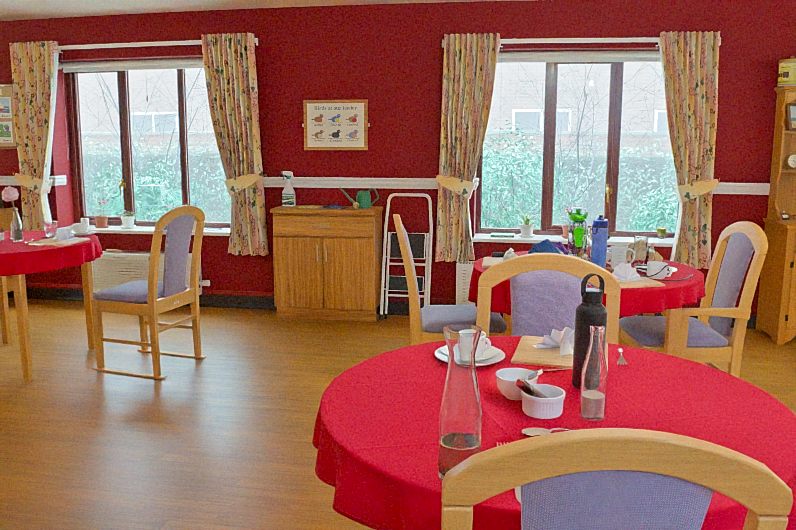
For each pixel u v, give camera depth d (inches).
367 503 50.03
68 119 233.72
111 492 104.67
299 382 154.61
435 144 206.28
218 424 131.08
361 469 50.44
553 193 213.29
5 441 121.98
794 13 184.74
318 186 213.67
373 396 63.30
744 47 188.29
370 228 200.65
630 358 74.42
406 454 51.43
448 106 200.18
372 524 50.05
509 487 34.98
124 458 116.26
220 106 209.43
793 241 177.86
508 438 54.23
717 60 184.38
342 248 202.96
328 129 210.19
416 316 130.85
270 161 215.14
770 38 186.80
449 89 198.08
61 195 231.77
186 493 104.80
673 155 193.16
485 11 197.72
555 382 67.00
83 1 194.02
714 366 130.86
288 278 207.13
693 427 56.04
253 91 207.35
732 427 55.93
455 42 195.16
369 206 206.59
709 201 192.44
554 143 210.66
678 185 192.03
